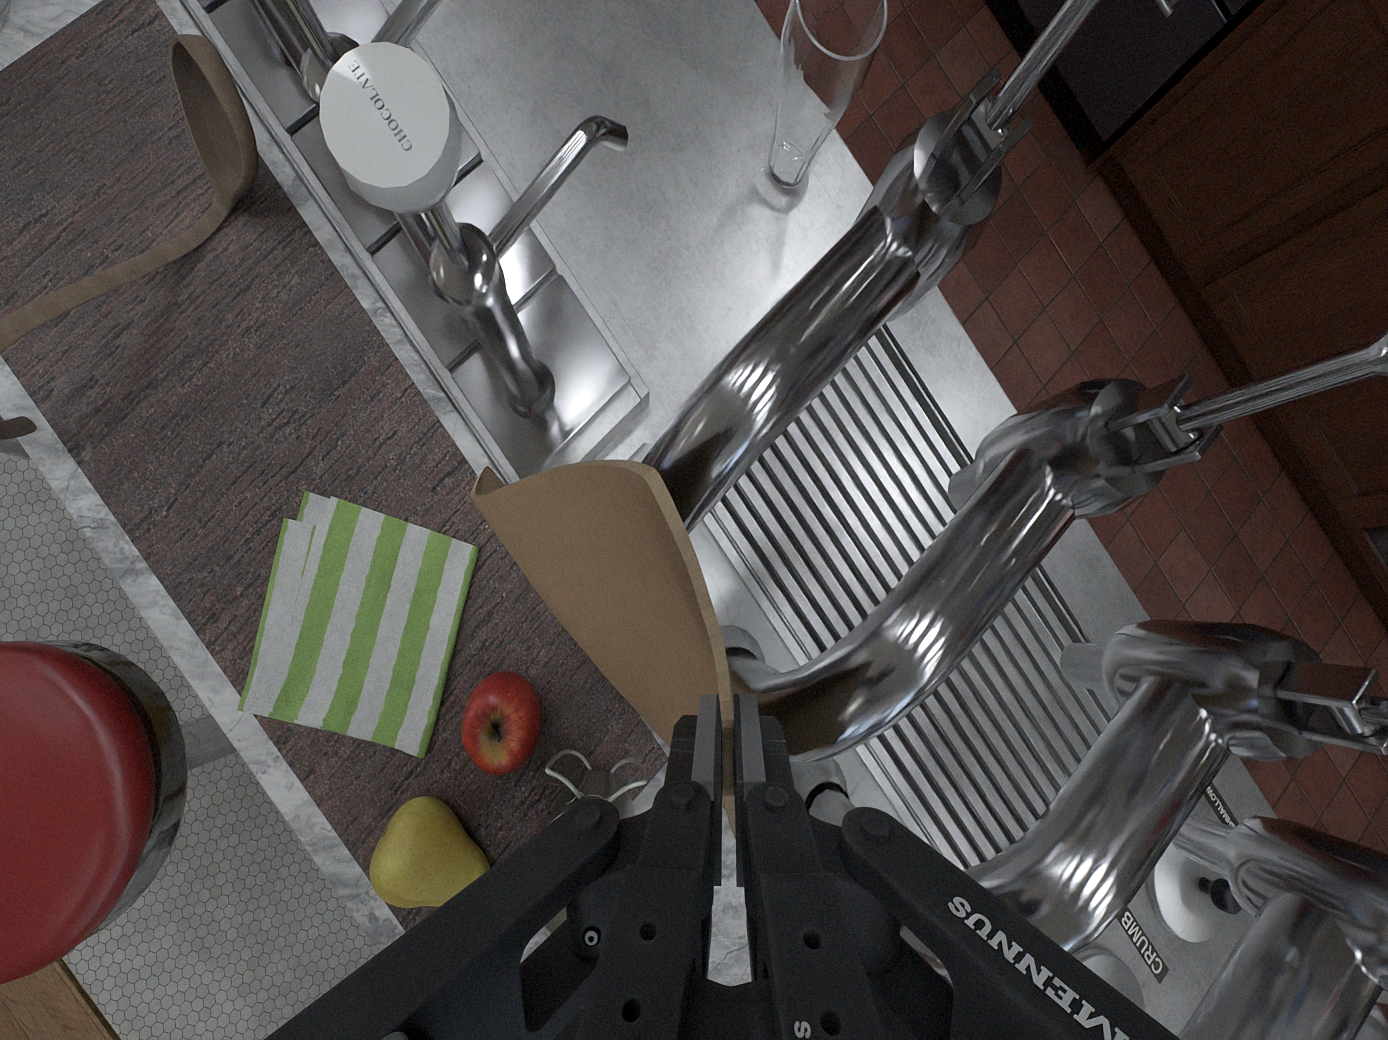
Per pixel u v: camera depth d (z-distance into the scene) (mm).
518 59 492
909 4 1596
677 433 200
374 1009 62
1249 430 1676
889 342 533
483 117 484
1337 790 1641
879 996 82
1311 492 1662
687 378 496
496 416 429
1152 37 1307
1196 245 1483
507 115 487
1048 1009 60
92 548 1198
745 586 419
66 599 1185
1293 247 1323
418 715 416
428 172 188
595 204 494
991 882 216
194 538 410
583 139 268
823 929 65
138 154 421
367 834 414
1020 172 1614
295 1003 1200
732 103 520
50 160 412
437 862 370
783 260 517
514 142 486
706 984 66
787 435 516
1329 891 220
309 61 259
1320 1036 204
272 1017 1192
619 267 493
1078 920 195
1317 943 216
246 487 417
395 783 419
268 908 1204
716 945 448
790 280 517
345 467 428
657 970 60
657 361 493
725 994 65
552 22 499
